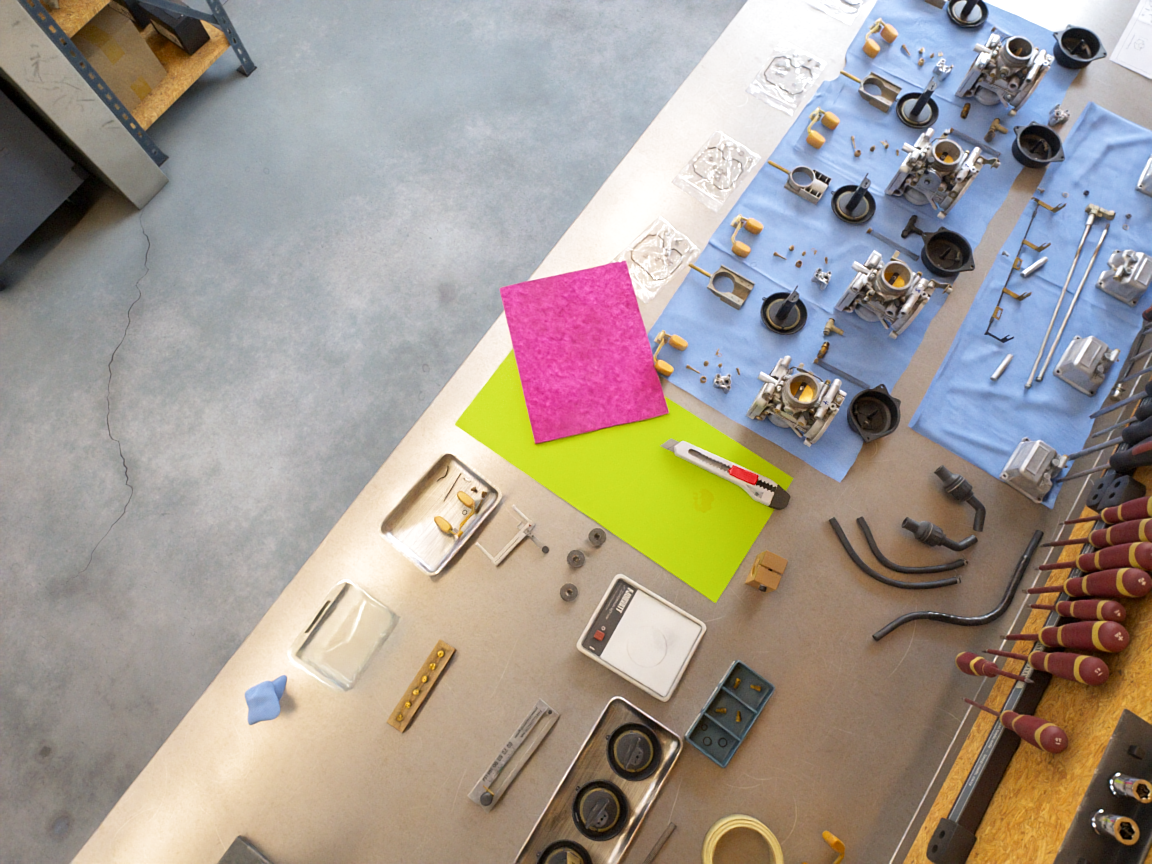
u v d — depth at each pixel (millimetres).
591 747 970
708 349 1129
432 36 2397
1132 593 754
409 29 2405
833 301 1150
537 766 968
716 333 1135
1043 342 1124
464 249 2185
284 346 2100
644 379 1108
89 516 1966
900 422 1097
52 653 1870
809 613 1021
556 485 1070
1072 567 887
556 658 1005
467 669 1001
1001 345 1130
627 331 1132
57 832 1758
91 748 1809
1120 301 1150
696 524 1054
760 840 944
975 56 1278
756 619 1019
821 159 1220
